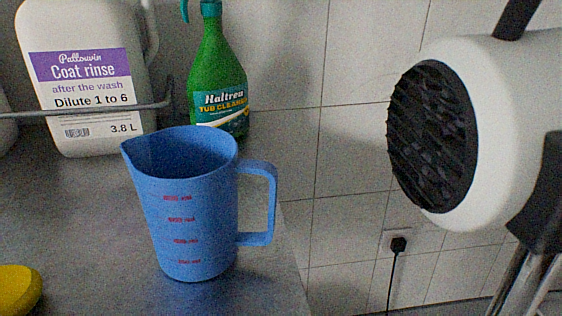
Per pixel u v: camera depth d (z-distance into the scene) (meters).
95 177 0.573
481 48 0.258
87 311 0.379
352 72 0.780
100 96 0.571
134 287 0.403
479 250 1.156
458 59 0.267
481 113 0.246
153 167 0.414
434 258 1.142
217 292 0.397
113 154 0.629
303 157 0.871
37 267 0.427
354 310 1.215
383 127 0.864
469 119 0.250
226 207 0.373
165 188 0.333
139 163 0.402
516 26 0.262
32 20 0.509
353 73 0.781
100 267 0.426
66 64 0.538
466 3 0.744
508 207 0.254
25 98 0.701
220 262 0.405
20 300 0.359
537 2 0.255
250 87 0.760
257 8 0.684
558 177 0.229
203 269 0.397
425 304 1.261
